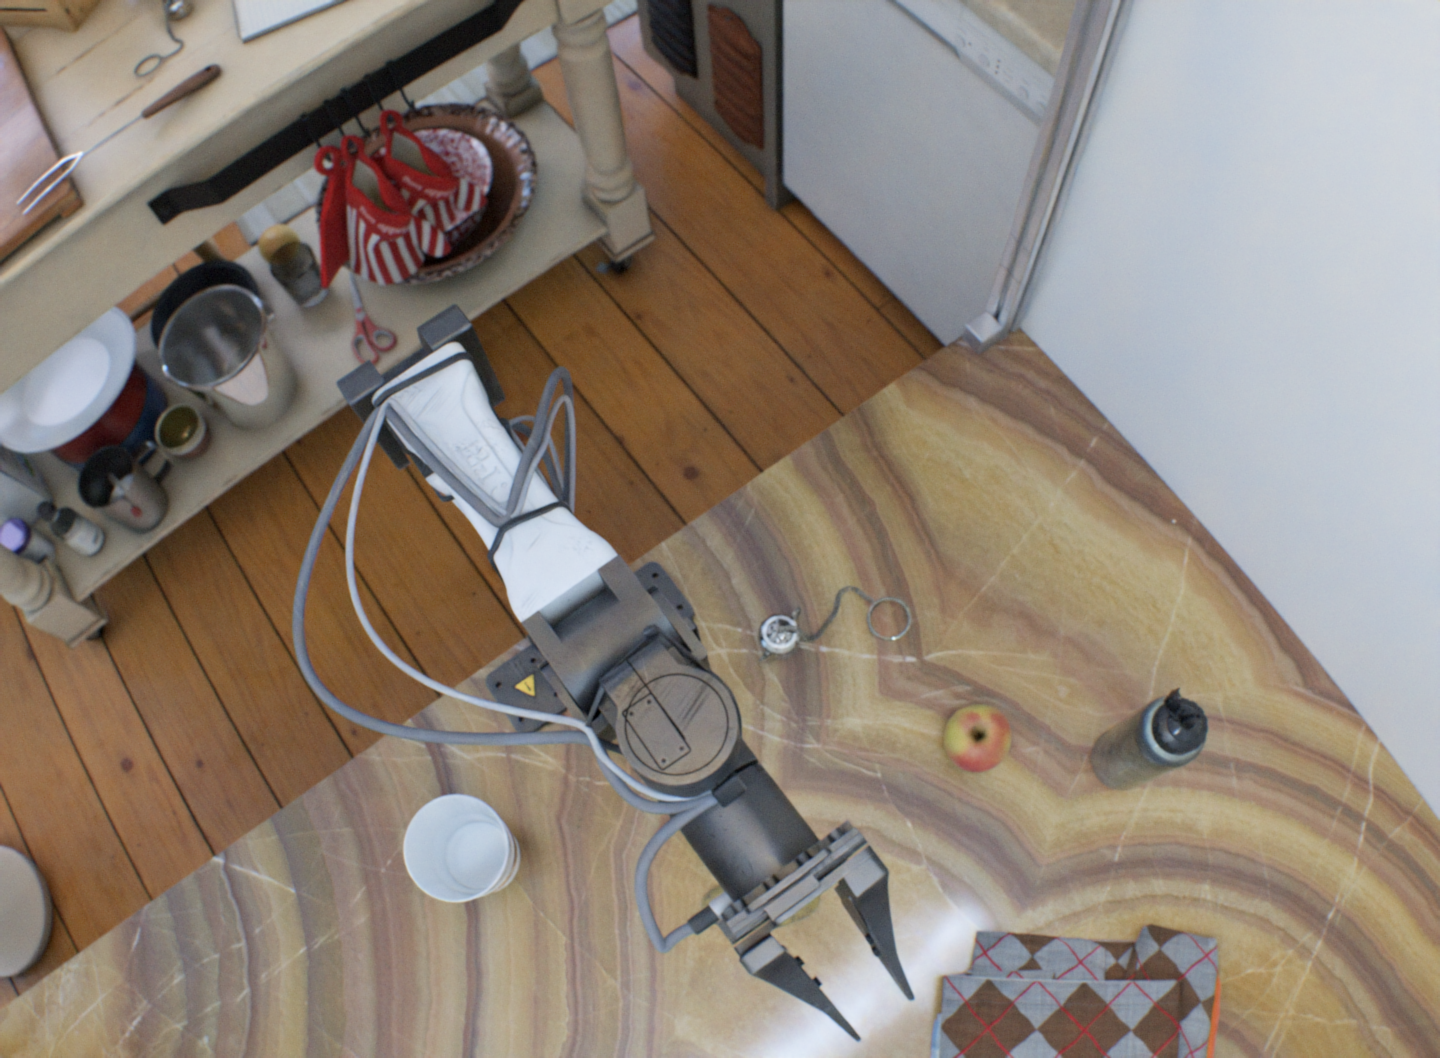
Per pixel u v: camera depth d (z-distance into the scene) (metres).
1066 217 0.943
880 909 0.554
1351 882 0.917
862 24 1.465
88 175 1.173
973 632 1.026
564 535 0.619
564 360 2.065
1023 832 0.960
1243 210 0.740
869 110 1.608
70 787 1.836
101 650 1.924
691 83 2.132
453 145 1.873
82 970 0.958
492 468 0.636
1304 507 0.883
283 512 1.996
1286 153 0.665
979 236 1.580
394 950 0.956
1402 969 0.883
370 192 1.457
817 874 0.534
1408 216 0.600
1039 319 1.091
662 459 1.983
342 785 1.011
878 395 1.115
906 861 0.959
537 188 1.966
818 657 1.027
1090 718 0.991
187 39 1.241
